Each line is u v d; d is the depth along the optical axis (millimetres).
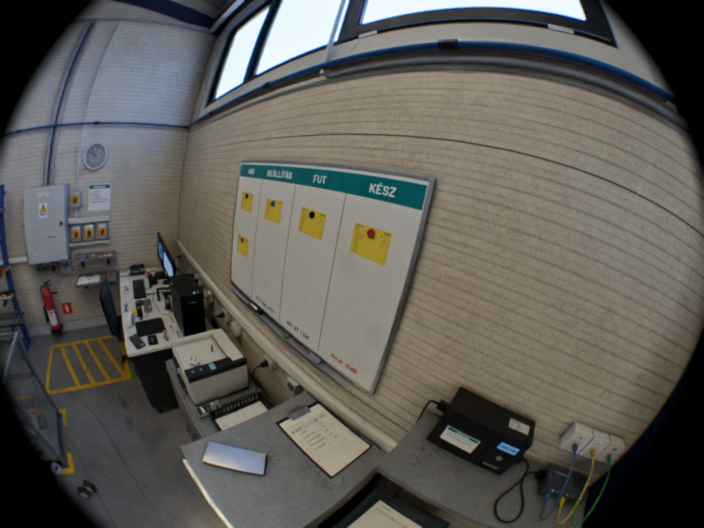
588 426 358
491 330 591
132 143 1830
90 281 1702
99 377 1393
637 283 304
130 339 1271
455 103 576
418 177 672
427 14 536
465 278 633
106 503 410
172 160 2298
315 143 950
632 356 299
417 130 669
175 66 1775
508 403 551
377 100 739
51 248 1235
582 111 344
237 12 1589
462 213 621
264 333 1368
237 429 738
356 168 809
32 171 862
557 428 434
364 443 798
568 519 185
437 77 591
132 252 2244
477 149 565
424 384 739
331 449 749
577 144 381
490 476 444
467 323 638
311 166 953
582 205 403
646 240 279
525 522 251
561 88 363
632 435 226
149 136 1959
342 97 834
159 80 1725
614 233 348
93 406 1081
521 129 474
